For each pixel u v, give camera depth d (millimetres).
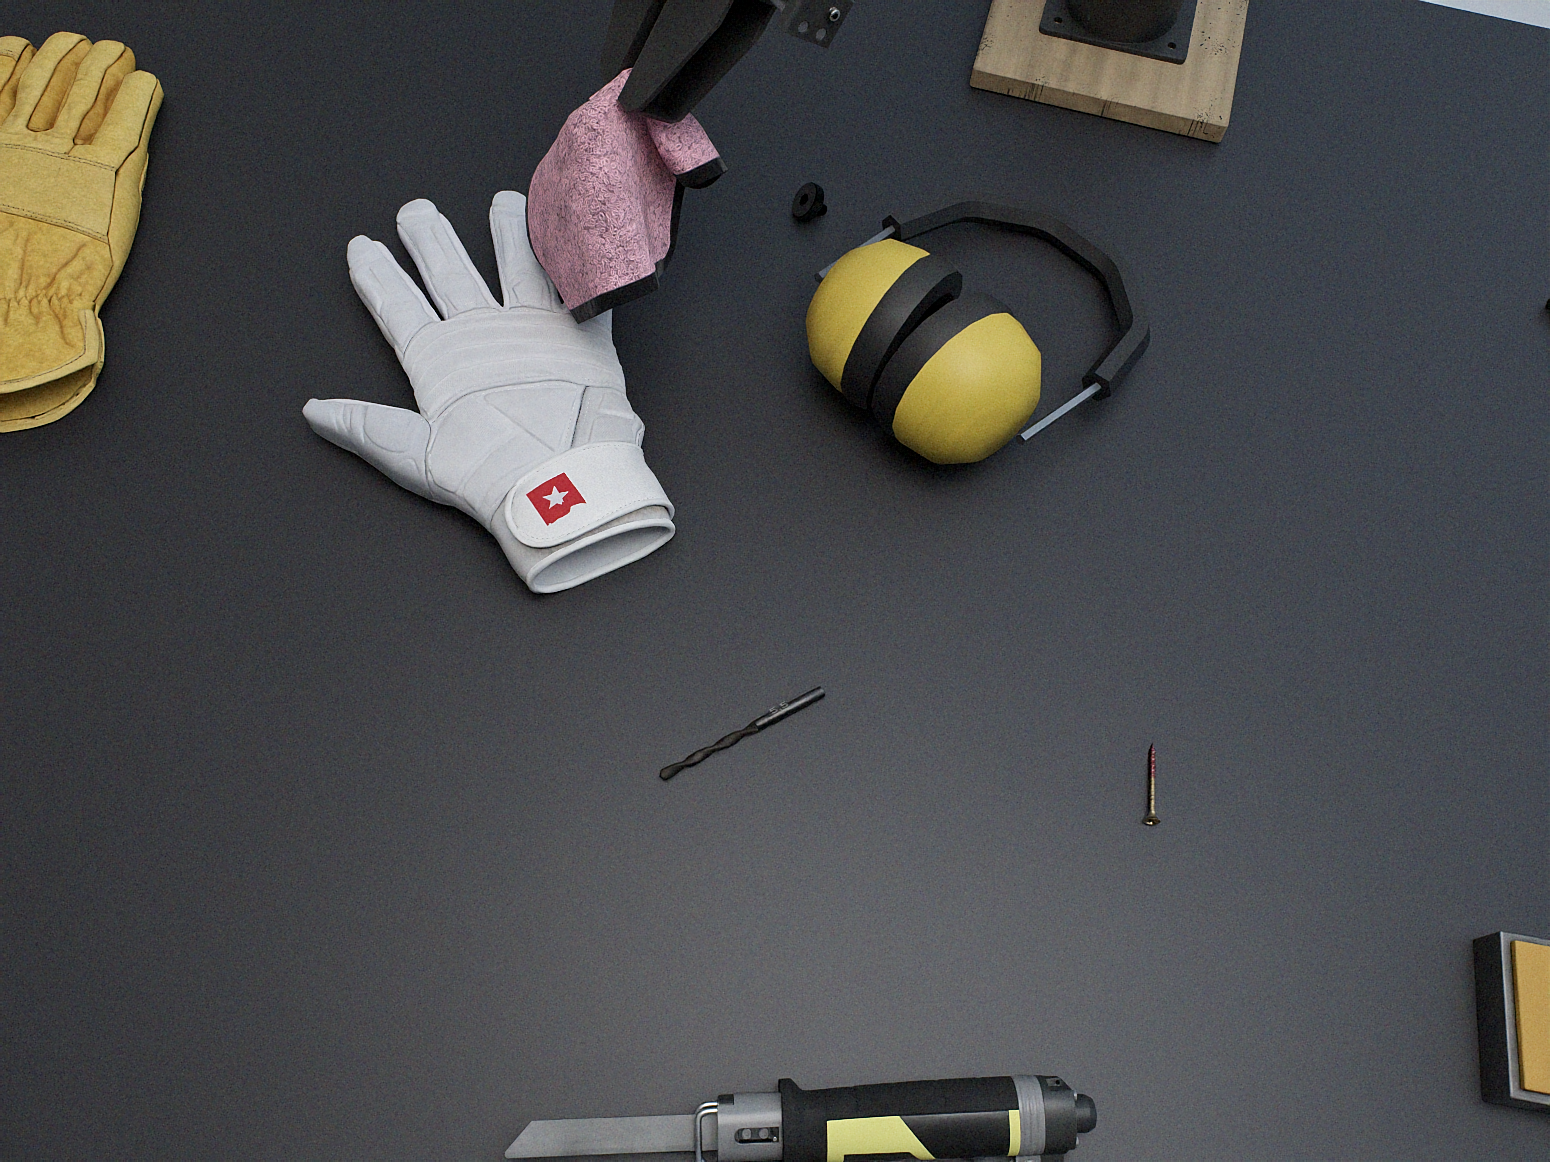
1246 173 755
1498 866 582
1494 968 546
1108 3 750
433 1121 520
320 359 676
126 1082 523
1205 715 608
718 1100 513
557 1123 504
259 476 645
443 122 750
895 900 565
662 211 626
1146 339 672
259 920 552
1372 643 627
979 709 605
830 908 563
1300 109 779
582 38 783
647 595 624
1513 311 718
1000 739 599
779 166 745
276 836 568
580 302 614
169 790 575
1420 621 633
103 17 776
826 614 623
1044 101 770
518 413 618
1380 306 717
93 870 559
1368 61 799
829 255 718
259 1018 535
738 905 562
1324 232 738
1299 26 810
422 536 634
